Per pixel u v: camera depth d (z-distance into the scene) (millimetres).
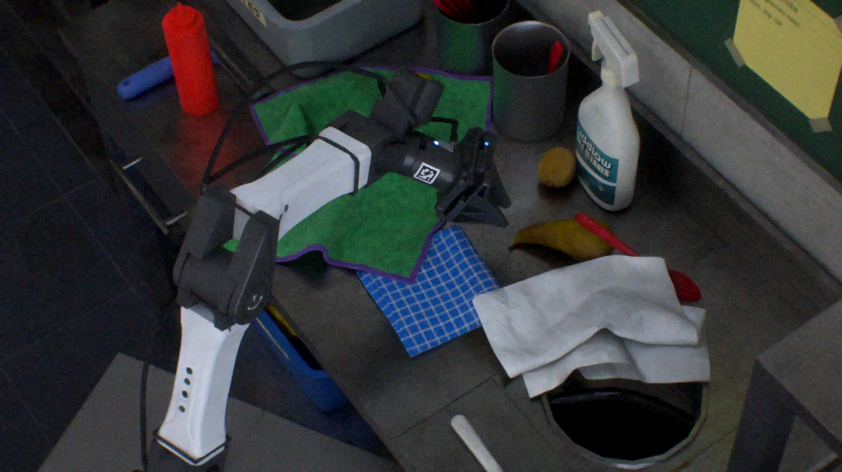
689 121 1921
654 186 2024
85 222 3144
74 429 1934
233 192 1611
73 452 1914
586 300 1891
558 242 1930
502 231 1986
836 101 1621
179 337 2866
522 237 1959
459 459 1785
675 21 1807
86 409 1951
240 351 2712
